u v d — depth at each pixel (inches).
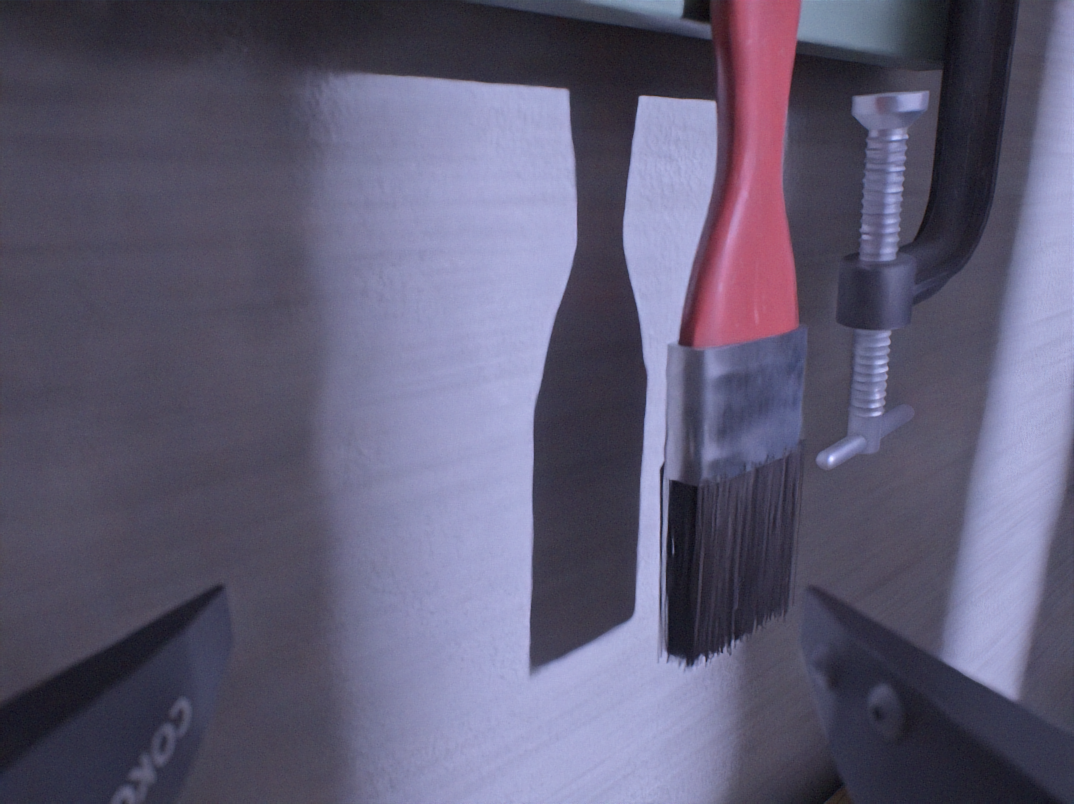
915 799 3.71
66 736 3.33
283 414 7.74
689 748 14.24
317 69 7.20
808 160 12.56
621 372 10.81
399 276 8.23
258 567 7.93
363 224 7.84
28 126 5.91
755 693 15.42
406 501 8.93
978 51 11.01
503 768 11.05
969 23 10.95
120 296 6.57
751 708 15.45
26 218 6.03
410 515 9.01
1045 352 22.03
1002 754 3.16
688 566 8.96
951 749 3.44
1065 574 28.95
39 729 3.28
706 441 8.53
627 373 10.89
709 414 8.46
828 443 15.08
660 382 11.40
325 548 8.38
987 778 3.23
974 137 11.42
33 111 5.91
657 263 10.79
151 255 6.65
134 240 6.54
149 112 6.41
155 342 6.82
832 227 13.46
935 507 19.33
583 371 10.32
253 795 8.49
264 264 7.28
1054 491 25.65
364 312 8.06
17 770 3.07
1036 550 25.83
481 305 9.00
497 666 10.51
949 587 21.25
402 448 8.74
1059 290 21.63
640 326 10.85
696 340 8.36
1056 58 17.96
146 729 3.89
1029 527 24.76
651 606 12.50
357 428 8.31
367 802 9.56
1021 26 16.43
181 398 7.07
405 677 9.51
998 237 18.13
